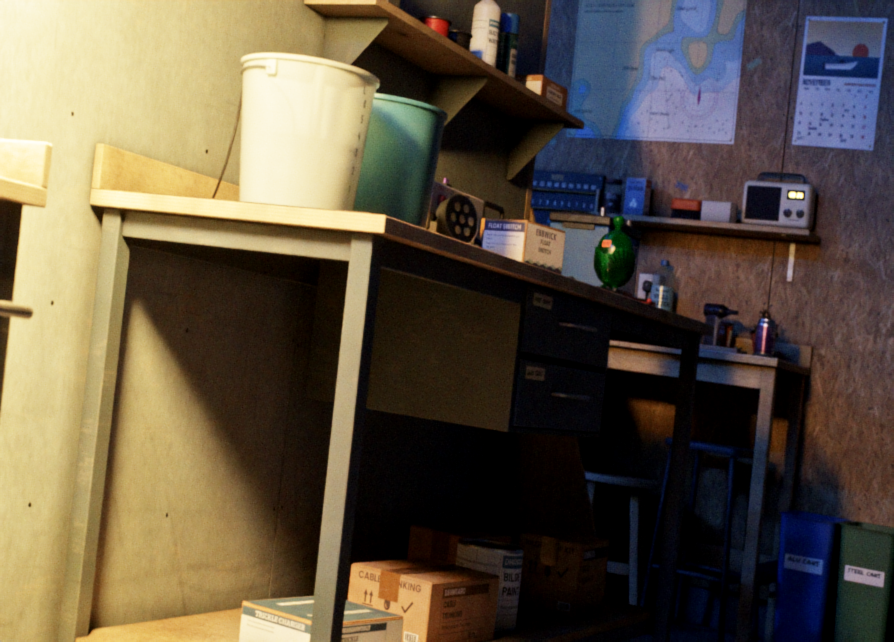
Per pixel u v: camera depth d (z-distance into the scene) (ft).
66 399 8.434
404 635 9.576
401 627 8.943
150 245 8.736
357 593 9.803
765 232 17.368
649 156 18.743
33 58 7.958
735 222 17.752
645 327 11.697
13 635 8.209
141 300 8.967
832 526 16.224
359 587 9.798
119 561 8.995
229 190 9.570
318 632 7.574
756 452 16.187
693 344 12.869
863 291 17.319
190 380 9.486
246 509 10.199
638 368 16.957
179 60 9.097
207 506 9.777
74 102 8.278
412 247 8.044
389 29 10.683
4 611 8.128
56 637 8.535
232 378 9.909
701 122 18.427
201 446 9.657
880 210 17.285
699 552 17.931
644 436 18.527
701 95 18.449
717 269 18.206
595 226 12.282
